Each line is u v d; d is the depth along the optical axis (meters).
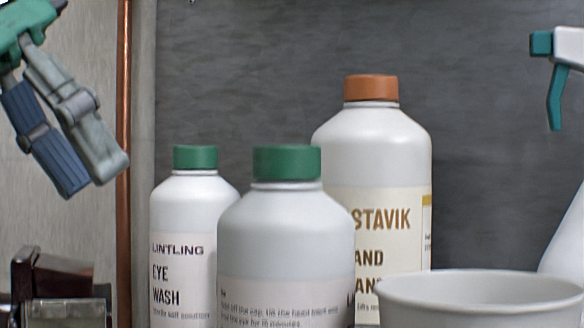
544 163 0.646
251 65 0.741
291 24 0.727
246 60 0.743
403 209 0.536
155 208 0.599
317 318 0.380
